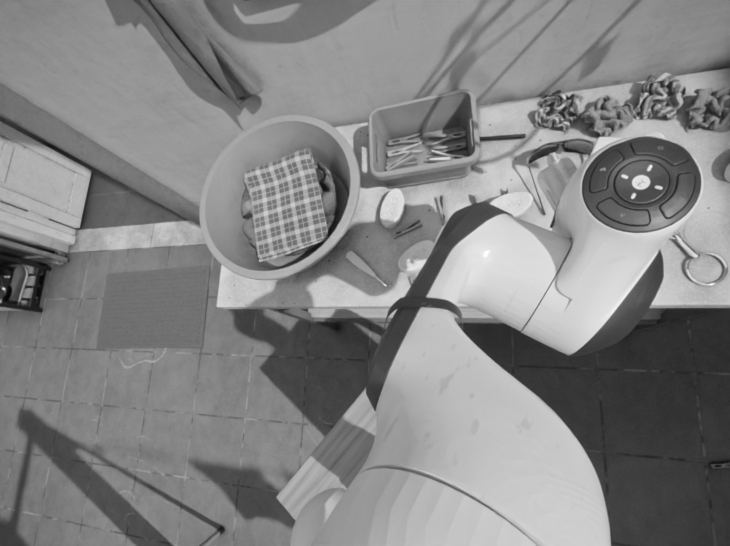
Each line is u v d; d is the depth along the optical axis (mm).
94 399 2034
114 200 2289
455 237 321
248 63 797
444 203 839
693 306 691
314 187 869
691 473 1258
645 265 282
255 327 1839
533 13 659
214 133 1045
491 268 320
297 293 911
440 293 259
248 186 910
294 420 1689
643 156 251
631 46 714
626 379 1362
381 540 123
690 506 1242
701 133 730
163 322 1999
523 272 309
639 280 284
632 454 1314
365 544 124
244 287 957
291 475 1644
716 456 1248
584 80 801
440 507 128
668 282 697
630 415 1338
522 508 129
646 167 250
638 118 766
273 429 1709
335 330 1718
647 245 256
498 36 706
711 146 720
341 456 804
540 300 326
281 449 1680
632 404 1342
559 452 153
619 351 1386
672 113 741
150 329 2012
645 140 255
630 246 258
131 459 1892
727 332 1305
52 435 2067
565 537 127
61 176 2217
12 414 2182
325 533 143
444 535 120
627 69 767
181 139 1081
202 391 1853
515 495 132
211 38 717
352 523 135
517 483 135
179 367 1919
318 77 826
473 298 343
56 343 2194
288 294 917
